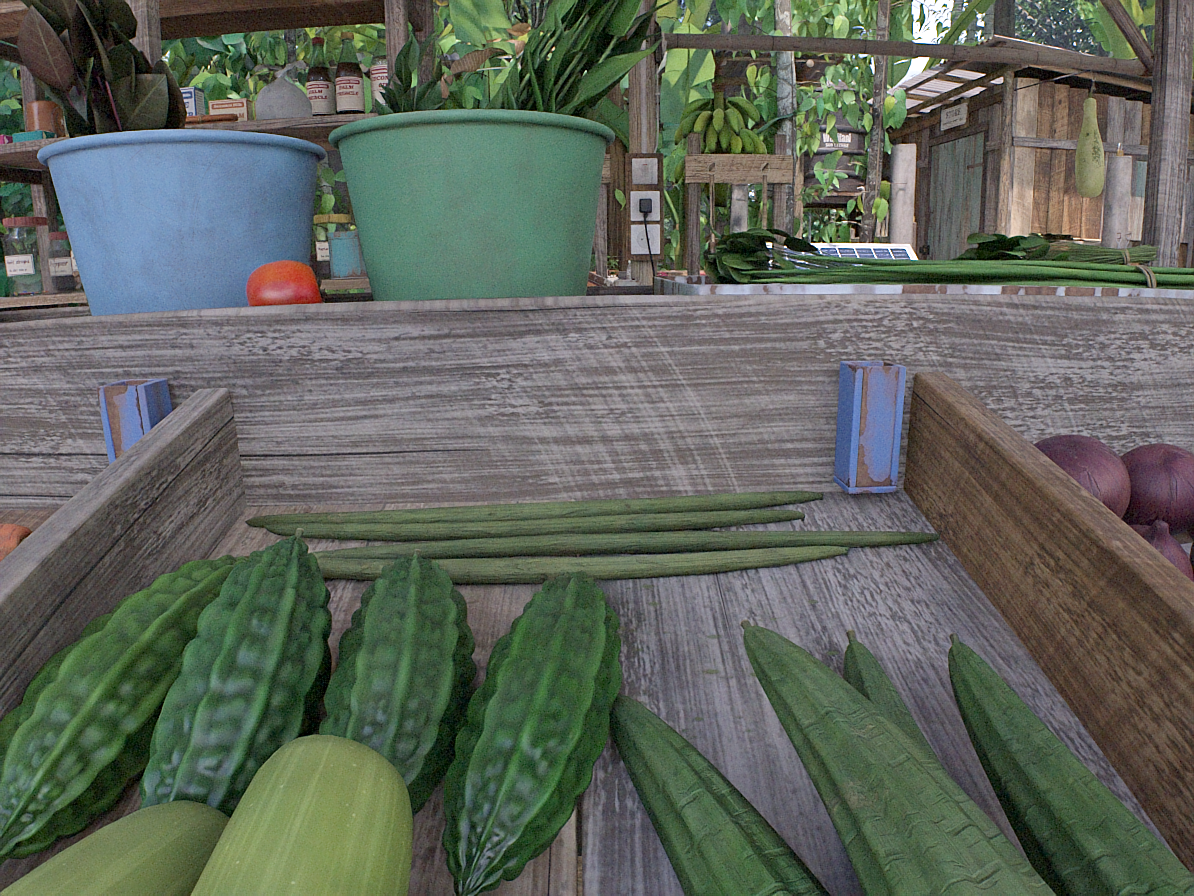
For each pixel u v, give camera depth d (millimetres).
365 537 430
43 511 468
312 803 171
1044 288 491
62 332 442
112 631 280
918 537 417
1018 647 345
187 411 418
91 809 240
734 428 474
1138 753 262
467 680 296
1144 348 471
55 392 451
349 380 458
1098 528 295
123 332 444
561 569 392
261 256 544
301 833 162
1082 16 7099
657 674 336
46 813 223
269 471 470
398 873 172
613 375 463
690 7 4091
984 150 5653
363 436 467
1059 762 221
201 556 413
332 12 1827
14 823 216
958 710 310
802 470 483
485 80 3914
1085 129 2288
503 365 459
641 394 467
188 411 418
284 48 3802
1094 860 183
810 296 456
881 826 189
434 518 440
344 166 535
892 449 448
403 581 313
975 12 8309
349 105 1857
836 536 419
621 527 434
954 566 408
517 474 476
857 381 436
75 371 449
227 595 284
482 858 219
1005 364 470
